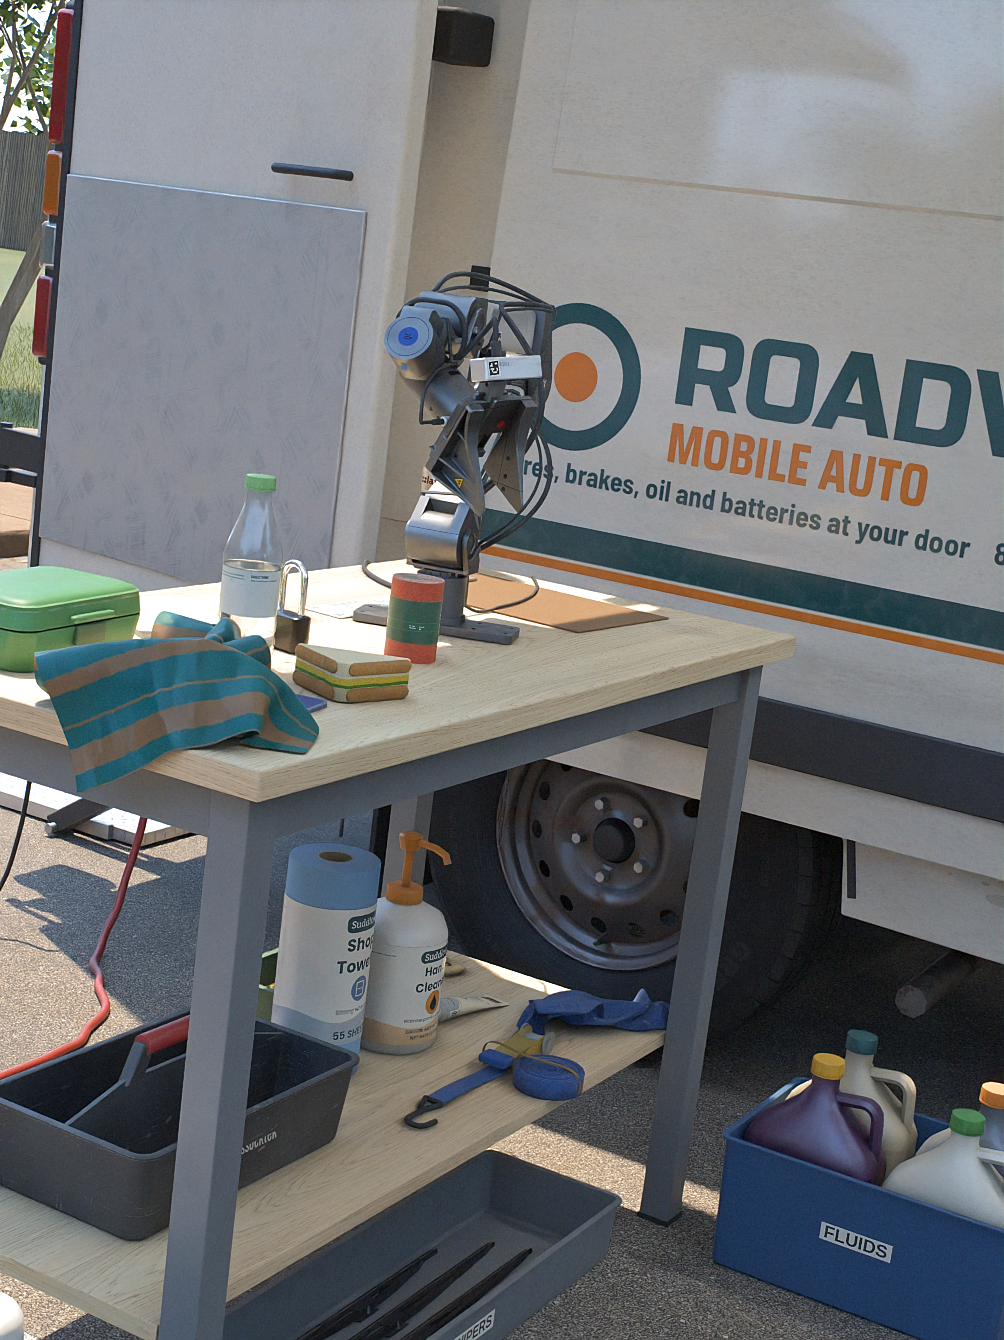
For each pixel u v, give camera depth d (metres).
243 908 1.938
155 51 3.573
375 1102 2.621
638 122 3.257
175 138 3.559
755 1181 2.864
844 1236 2.808
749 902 3.400
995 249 2.993
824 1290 2.835
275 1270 2.211
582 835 3.582
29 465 3.960
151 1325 2.047
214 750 1.913
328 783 2.034
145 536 3.675
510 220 3.386
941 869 3.216
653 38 3.237
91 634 2.180
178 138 3.554
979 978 4.264
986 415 3.019
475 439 2.354
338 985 2.634
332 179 3.336
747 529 3.231
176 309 3.579
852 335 3.109
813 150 3.116
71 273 3.746
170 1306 2.032
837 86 3.092
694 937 2.933
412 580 2.379
